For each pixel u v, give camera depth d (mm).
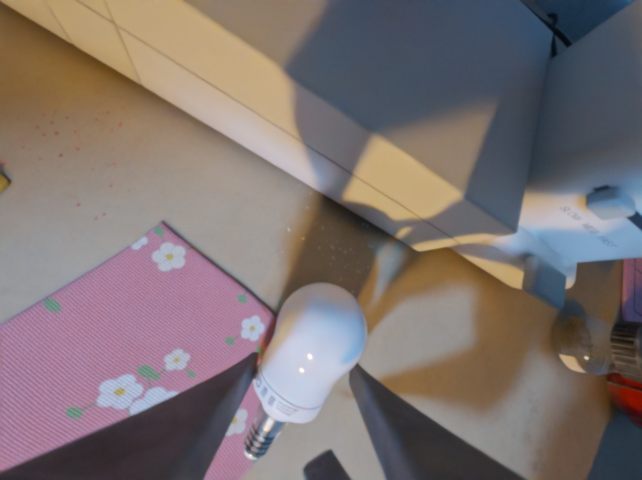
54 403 109
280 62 92
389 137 103
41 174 123
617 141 100
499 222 116
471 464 58
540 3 350
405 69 113
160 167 142
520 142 131
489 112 127
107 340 119
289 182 165
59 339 114
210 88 118
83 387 113
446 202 119
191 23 90
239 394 95
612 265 271
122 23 104
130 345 122
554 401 207
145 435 56
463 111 121
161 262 133
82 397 112
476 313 196
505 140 127
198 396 77
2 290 111
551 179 122
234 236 148
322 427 144
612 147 101
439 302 187
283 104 107
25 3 118
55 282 117
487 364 191
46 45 134
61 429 108
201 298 136
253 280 147
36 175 122
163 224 136
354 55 105
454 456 60
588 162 108
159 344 126
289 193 164
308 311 108
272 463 133
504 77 138
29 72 129
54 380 110
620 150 99
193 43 98
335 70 100
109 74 142
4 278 112
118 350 120
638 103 98
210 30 89
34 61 131
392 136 103
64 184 125
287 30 96
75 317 117
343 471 80
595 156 106
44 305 114
